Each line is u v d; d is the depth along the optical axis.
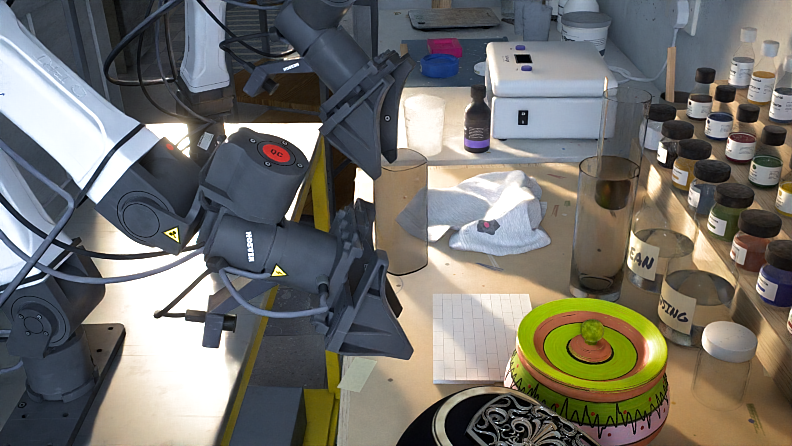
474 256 0.965
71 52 2.729
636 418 0.630
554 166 1.193
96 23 2.902
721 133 1.028
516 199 1.035
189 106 1.224
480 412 0.552
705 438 0.686
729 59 1.223
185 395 0.788
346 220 0.697
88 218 1.131
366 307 0.673
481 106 1.212
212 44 1.148
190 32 1.143
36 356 0.727
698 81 1.078
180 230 0.629
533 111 1.254
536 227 1.002
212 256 0.645
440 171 1.186
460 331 0.823
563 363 0.659
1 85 0.611
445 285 0.909
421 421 0.577
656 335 0.672
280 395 1.574
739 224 0.826
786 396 0.726
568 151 1.243
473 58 1.689
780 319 0.763
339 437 0.697
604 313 0.709
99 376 0.802
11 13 0.626
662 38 1.520
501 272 0.932
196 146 1.279
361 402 0.736
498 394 0.586
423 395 0.743
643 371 0.635
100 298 0.764
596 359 0.657
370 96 0.829
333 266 0.665
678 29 1.388
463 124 1.355
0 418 0.765
